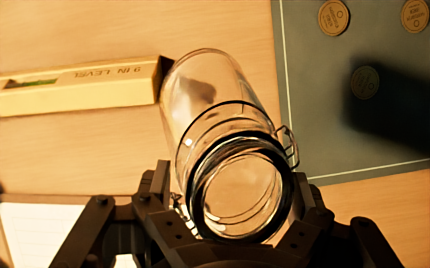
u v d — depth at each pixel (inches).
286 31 16.09
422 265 20.34
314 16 15.99
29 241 18.18
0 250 18.45
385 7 16.06
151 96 14.83
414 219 19.41
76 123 16.70
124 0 15.33
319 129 17.46
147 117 16.87
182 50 16.13
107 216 7.60
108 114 16.69
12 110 14.52
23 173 17.22
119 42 15.82
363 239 8.20
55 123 16.62
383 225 19.37
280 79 16.67
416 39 16.55
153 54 16.08
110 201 8.02
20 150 16.86
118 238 8.03
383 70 16.86
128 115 16.78
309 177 18.13
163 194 8.66
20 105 14.49
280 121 17.36
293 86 16.80
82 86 14.50
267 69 16.63
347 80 16.89
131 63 15.66
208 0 15.61
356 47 16.49
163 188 8.83
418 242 19.86
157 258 7.60
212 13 15.78
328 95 17.03
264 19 16.00
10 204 17.49
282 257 6.85
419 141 18.00
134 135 17.07
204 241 7.65
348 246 8.59
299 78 16.72
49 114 16.47
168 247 6.82
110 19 15.50
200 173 9.03
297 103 17.04
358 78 16.81
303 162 17.88
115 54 15.95
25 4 14.94
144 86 14.70
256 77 16.70
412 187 18.84
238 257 7.34
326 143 17.69
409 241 19.79
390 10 16.11
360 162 18.09
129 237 8.13
